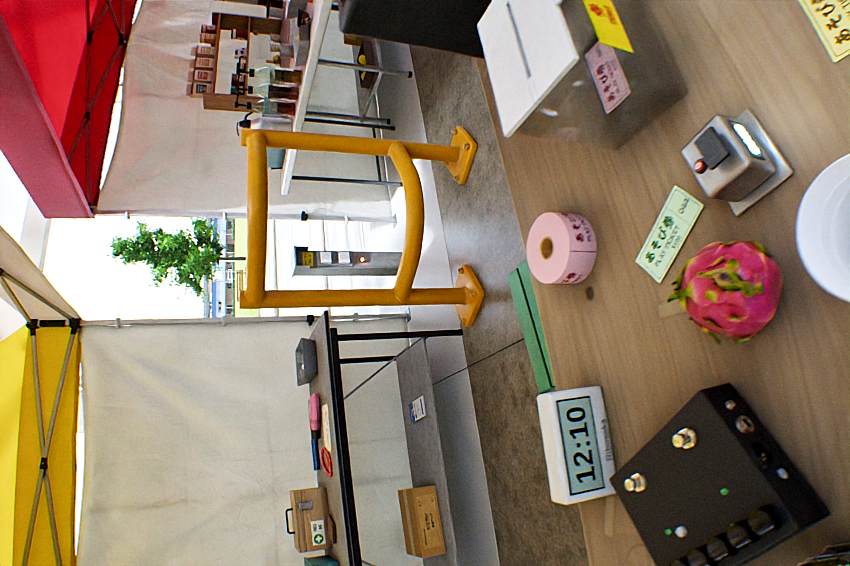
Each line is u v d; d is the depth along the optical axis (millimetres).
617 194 510
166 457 2377
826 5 290
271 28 3409
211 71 3047
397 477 2759
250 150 1857
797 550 316
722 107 382
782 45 325
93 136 2842
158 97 3133
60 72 2755
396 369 3002
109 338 2478
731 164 334
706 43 391
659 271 457
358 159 3497
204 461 2444
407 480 2771
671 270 444
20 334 2265
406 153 2136
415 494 2180
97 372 2386
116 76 3058
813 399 314
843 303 295
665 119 443
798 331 326
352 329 3002
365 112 3304
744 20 353
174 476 2361
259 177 1765
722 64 378
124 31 3184
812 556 305
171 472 2362
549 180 625
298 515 2101
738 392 375
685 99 419
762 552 323
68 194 2394
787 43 321
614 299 518
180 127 3111
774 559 332
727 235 385
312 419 2239
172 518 2275
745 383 369
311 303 2025
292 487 2552
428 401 2301
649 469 406
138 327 2547
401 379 2662
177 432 2441
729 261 295
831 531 294
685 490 367
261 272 1848
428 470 2305
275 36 3331
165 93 3173
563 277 550
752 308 294
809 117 312
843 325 295
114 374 2425
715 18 379
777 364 342
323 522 2126
